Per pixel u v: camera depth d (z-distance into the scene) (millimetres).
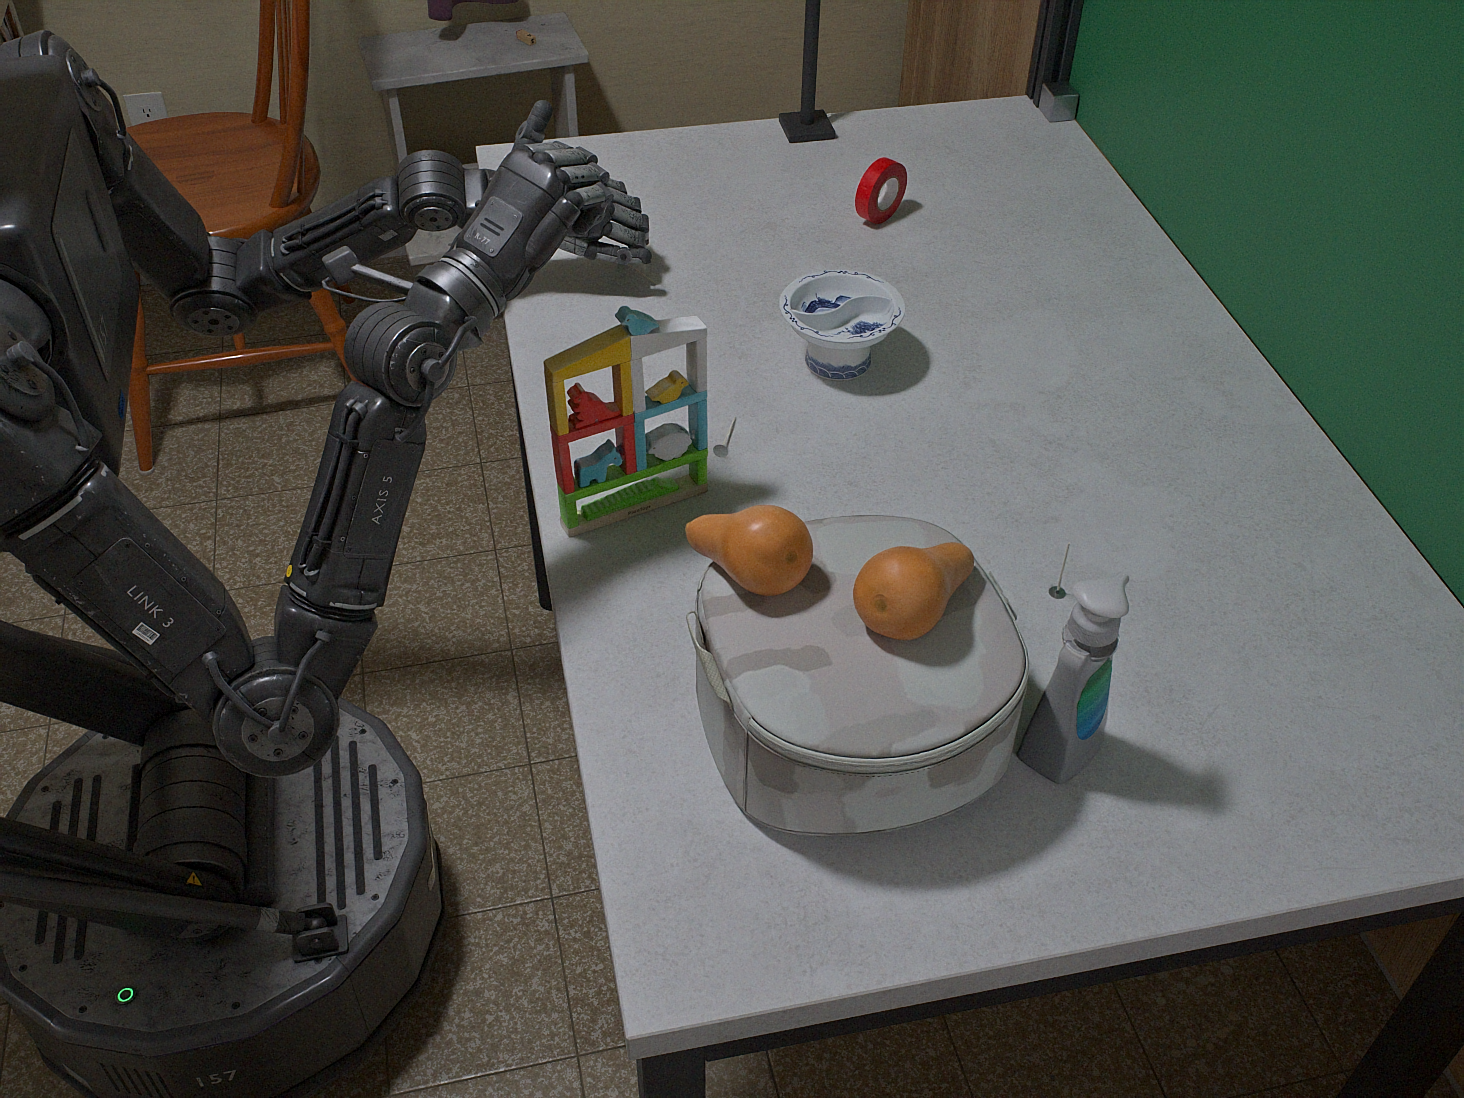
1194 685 1167
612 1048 1778
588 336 1503
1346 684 1169
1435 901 1057
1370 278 1299
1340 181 1323
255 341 2829
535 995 1828
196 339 2831
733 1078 1752
